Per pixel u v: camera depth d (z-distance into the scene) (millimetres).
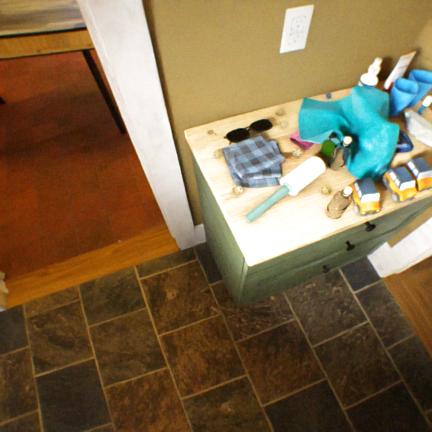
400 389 1179
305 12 607
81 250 1545
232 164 704
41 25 1274
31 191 1742
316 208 665
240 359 1277
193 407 1185
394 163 721
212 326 1348
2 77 2356
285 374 1236
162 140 804
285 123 779
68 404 1194
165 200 1072
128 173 1772
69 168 1812
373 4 647
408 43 800
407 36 774
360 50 766
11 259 1530
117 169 1790
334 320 1338
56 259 1524
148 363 1276
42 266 1507
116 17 479
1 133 2009
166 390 1220
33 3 1393
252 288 996
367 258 1473
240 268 822
